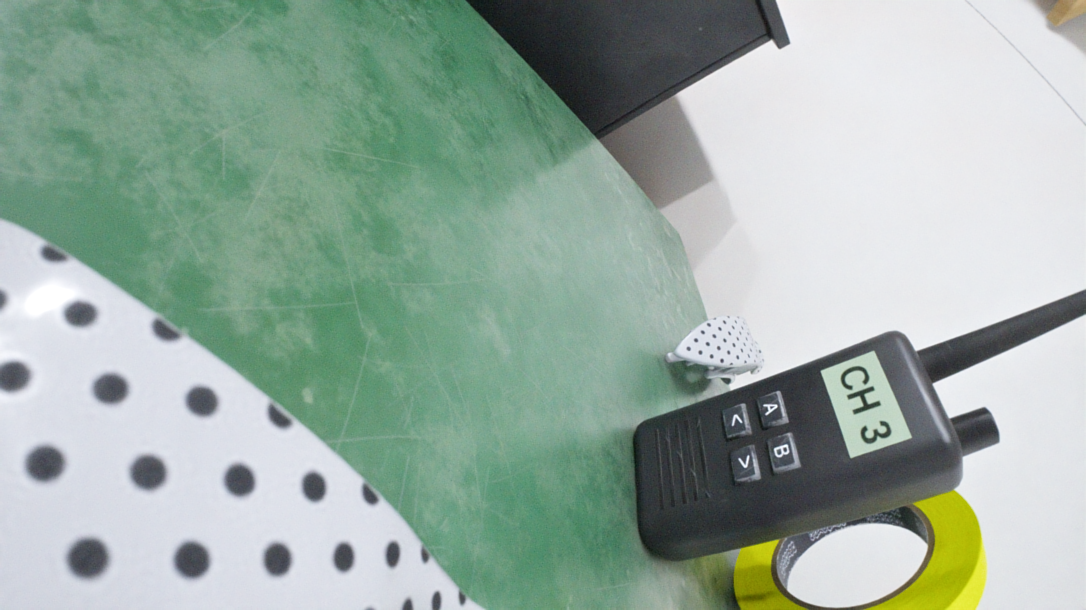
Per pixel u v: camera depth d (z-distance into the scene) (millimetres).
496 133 221
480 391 142
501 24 394
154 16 93
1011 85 391
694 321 395
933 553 188
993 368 353
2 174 60
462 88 211
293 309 101
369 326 117
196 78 98
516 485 138
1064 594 272
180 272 82
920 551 349
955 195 407
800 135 526
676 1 390
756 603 224
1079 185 336
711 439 185
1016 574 298
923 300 405
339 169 128
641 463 199
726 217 555
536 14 390
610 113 495
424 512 108
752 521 161
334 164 127
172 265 81
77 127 72
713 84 620
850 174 479
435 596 57
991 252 376
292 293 102
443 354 135
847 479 145
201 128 96
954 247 398
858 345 169
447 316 143
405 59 180
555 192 251
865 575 369
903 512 227
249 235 98
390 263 131
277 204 107
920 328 400
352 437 101
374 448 104
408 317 129
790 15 577
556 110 314
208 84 101
